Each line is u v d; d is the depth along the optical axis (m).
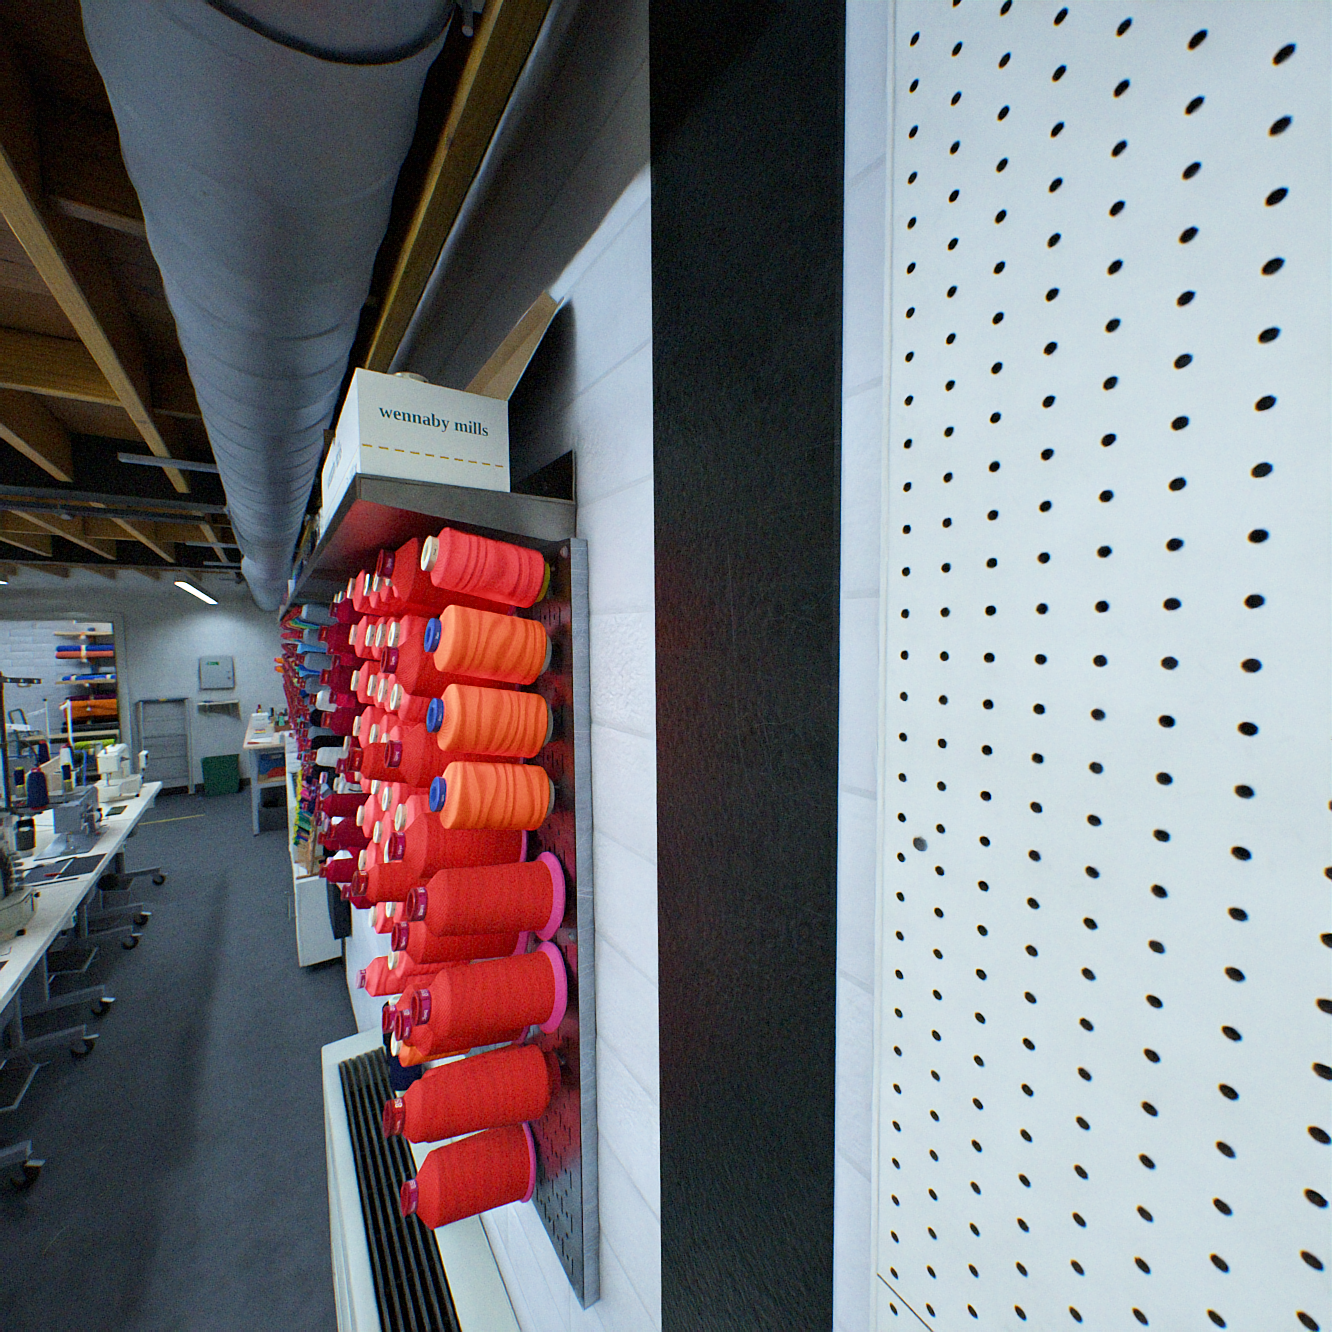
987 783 0.238
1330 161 0.156
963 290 0.237
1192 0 0.177
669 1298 0.508
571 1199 0.629
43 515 3.233
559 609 0.592
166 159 0.477
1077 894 0.212
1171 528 0.186
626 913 0.545
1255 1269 0.177
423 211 0.882
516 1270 0.868
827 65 0.318
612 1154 0.593
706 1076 0.449
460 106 0.708
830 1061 0.346
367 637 0.885
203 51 0.371
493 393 0.663
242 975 3.164
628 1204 0.566
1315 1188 0.166
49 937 2.132
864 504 0.311
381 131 0.457
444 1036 0.547
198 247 0.573
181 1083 2.403
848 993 0.334
